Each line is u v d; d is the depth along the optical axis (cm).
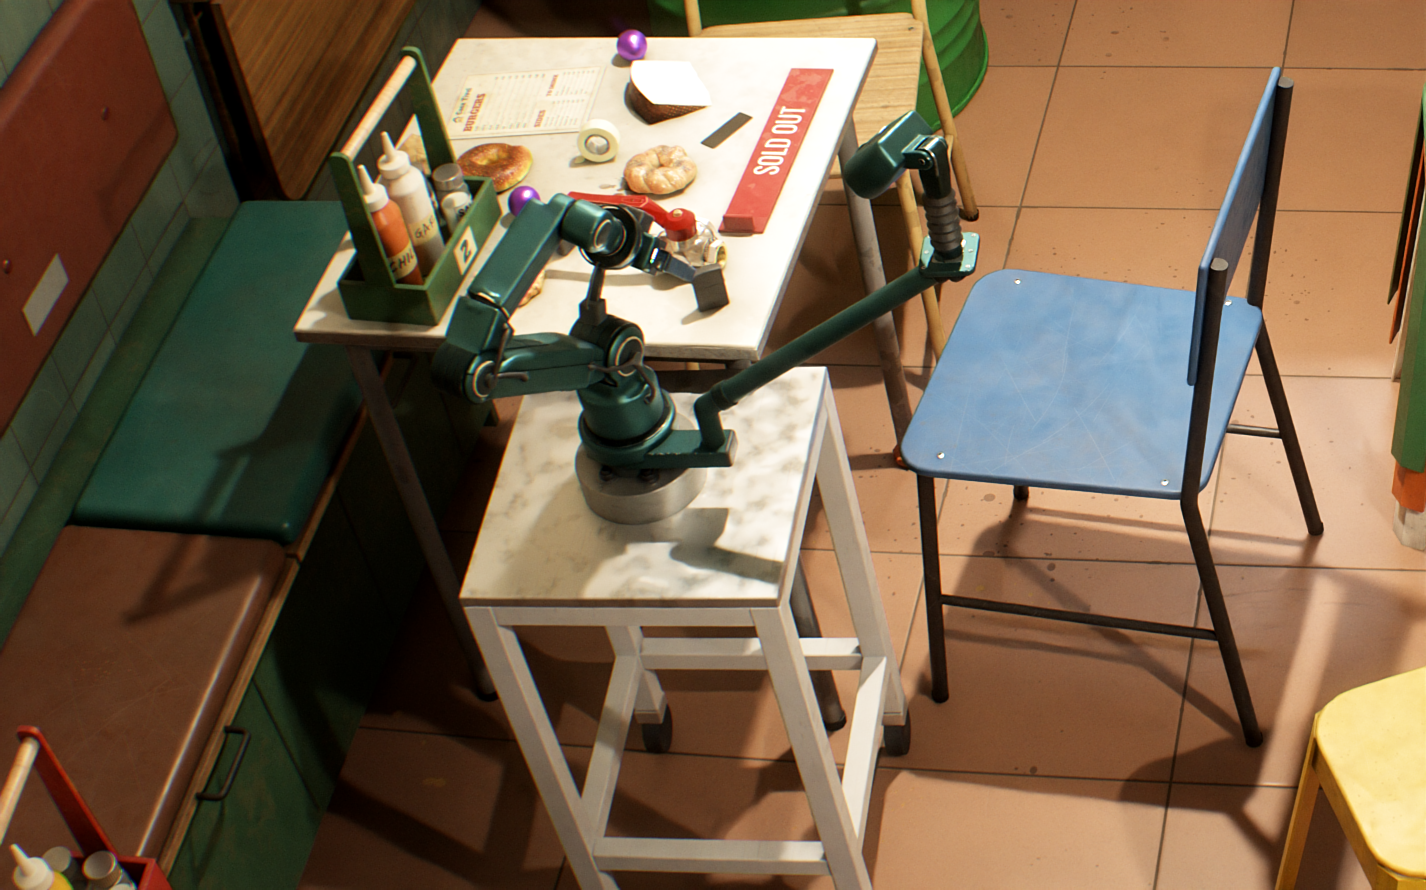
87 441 341.6
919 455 327.3
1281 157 328.2
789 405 300.5
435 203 317.0
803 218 317.7
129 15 348.5
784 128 331.0
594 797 318.0
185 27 375.7
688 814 341.8
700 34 401.1
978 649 362.6
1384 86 456.6
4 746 292.2
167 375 344.2
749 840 338.1
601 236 262.6
